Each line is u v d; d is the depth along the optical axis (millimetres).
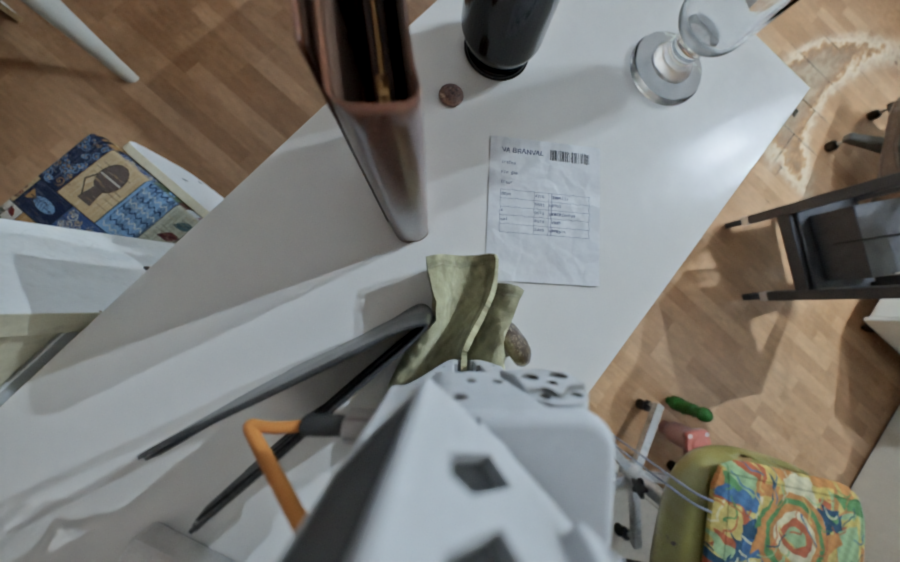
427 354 165
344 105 62
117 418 162
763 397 1108
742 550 511
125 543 158
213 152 924
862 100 1285
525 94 209
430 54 202
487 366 134
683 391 1067
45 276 162
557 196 205
